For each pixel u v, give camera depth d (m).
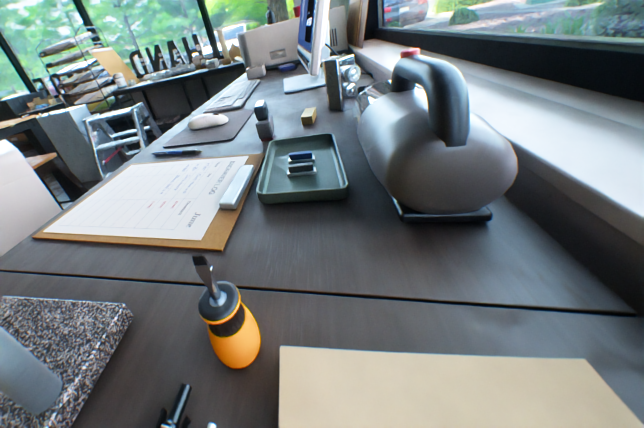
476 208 0.209
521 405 0.117
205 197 0.360
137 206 0.382
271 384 0.155
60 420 0.151
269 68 1.465
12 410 0.156
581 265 0.175
